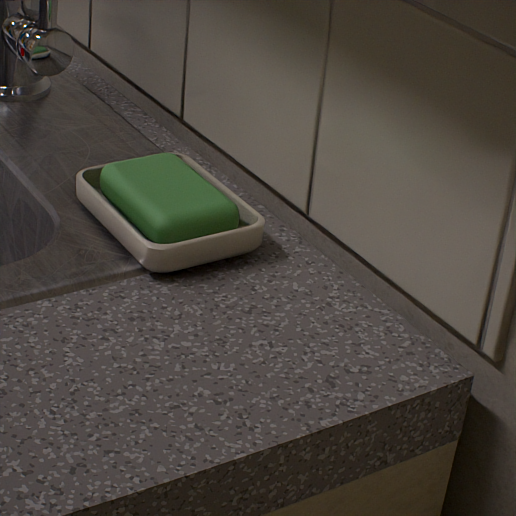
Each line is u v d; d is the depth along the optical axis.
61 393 0.514
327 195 0.651
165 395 0.520
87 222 0.650
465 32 0.525
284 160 0.683
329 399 0.527
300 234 0.695
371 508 0.560
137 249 0.605
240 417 0.511
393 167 0.594
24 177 0.695
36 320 0.564
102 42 0.867
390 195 0.601
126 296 0.590
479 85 0.524
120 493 0.460
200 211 0.616
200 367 0.541
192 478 0.476
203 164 0.733
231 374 0.538
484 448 0.586
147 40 0.801
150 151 0.734
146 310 0.580
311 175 0.663
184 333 0.565
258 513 0.512
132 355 0.545
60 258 0.613
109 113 0.783
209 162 0.773
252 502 0.506
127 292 0.593
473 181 0.543
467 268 0.560
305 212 0.676
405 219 0.595
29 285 0.584
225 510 0.498
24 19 0.754
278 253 0.641
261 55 0.679
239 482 0.494
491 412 0.575
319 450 0.514
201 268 0.620
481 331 0.562
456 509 0.617
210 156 0.770
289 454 0.504
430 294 0.590
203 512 0.491
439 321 0.597
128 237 0.611
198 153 0.783
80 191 0.656
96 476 0.468
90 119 0.776
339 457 0.525
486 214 0.540
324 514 0.540
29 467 0.468
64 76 0.838
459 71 0.534
